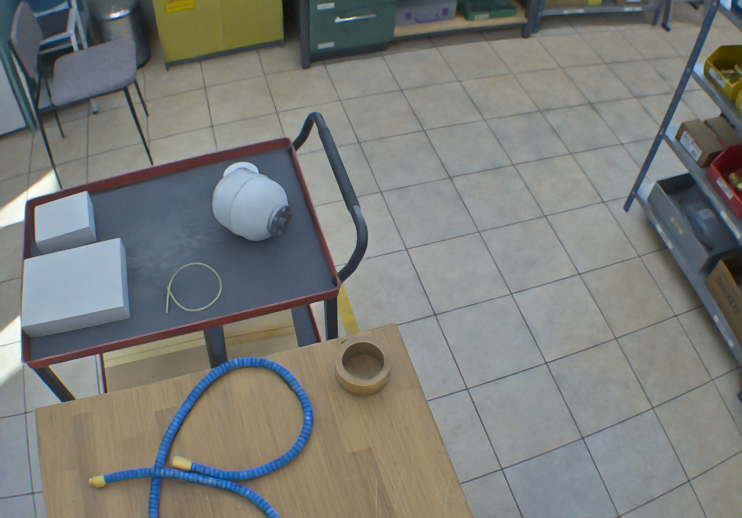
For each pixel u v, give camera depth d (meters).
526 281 2.326
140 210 1.404
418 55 3.137
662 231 2.351
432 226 2.459
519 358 2.130
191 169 1.488
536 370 2.104
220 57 3.066
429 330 2.181
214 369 1.140
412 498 1.032
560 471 1.885
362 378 1.167
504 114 2.892
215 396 1.125
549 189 2.616
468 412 2.002
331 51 3.040
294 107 2.842
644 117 2.970
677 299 2.308
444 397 2.031
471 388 2.055
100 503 0.977
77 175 2.539
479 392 2.047
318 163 2.632
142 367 1.607
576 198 2.595
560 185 2.635
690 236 2.223
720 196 2.009
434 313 2.225
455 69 3.082
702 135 2.080
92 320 1.197
